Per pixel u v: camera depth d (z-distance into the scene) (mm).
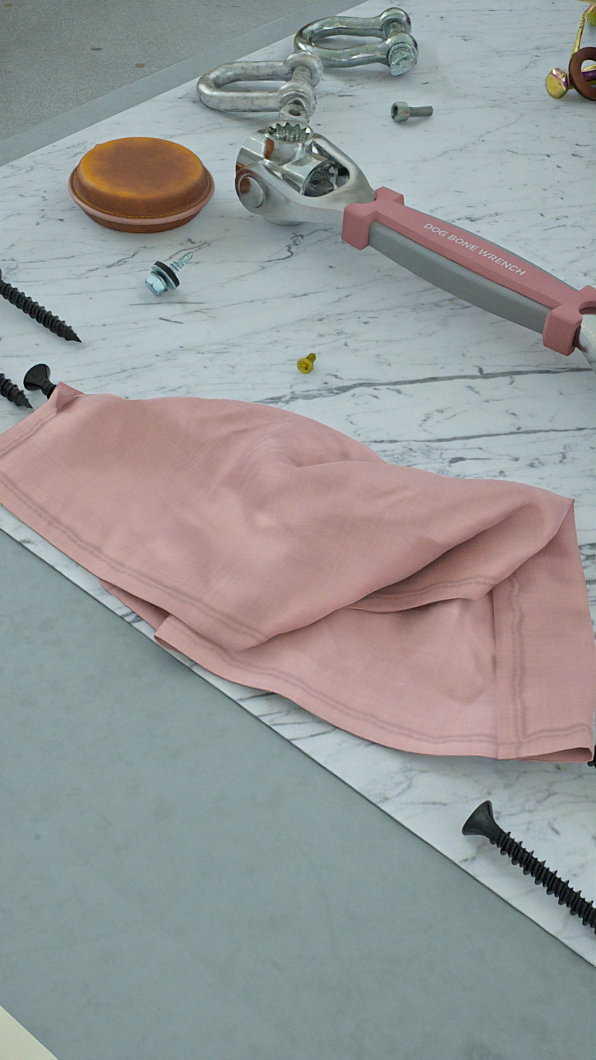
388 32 749
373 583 444
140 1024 346
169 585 444
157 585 445
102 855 381
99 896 372
